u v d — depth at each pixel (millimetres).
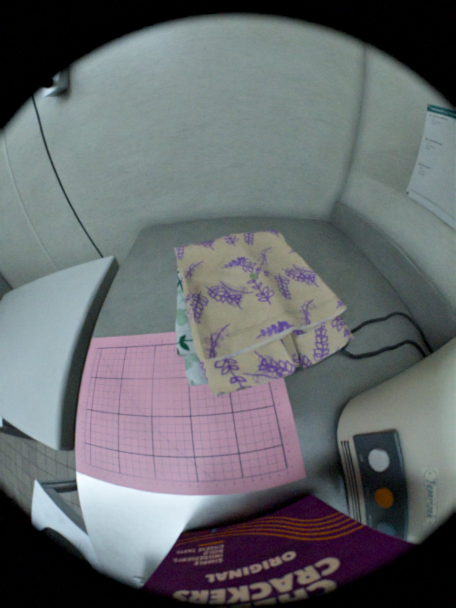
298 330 224
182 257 302
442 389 51
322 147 340
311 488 118
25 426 119
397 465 55
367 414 114
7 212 189
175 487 118
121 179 345
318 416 176
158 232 451
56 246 419
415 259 266
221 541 60
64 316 303
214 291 266
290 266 311
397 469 54
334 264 369
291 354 220
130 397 181
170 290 302
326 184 445
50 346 248
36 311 306
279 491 120
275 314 230
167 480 122
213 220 492
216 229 451
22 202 215
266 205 504
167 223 501
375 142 238
